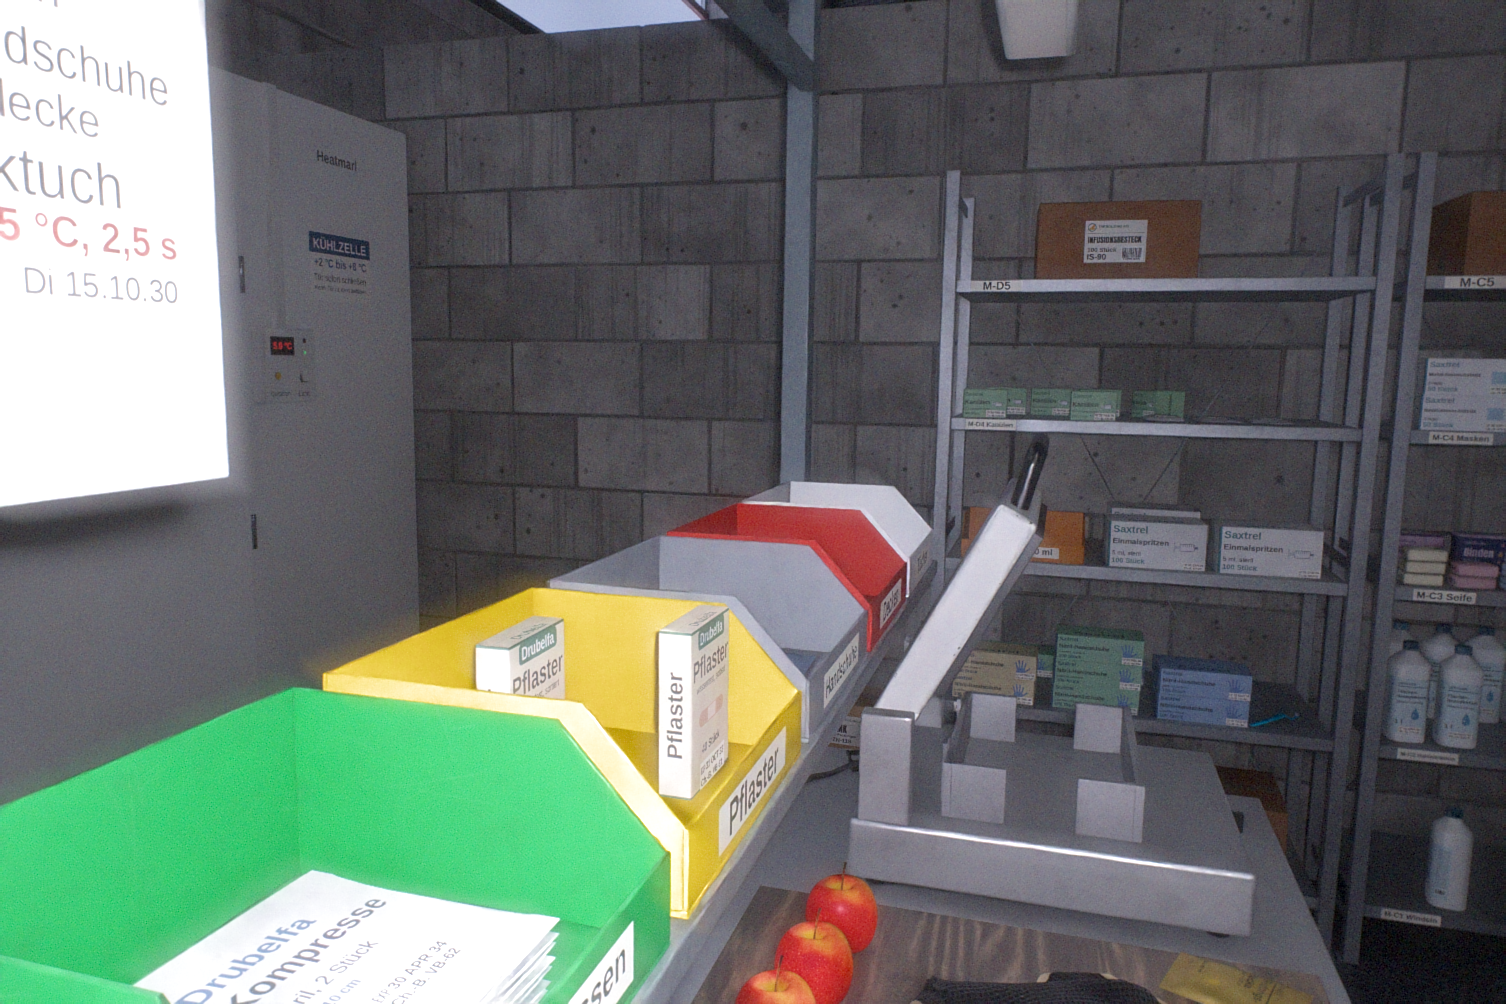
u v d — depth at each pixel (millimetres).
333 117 3348
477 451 3856
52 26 396
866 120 3307
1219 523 2737
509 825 537
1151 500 3201
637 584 1029
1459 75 2840
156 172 445
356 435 3539
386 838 560
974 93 3204
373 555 3661
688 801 683
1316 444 2990
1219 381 3105
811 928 1025
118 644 2581
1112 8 3065
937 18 3208
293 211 3198
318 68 3852
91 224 417
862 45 3283
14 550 2311
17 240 388
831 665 869
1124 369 3177
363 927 459
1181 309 3111
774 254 3445
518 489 3826
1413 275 2463
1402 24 2863
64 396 409
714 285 3517
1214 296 2790
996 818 1235
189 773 502
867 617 1027
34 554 2357
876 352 3388
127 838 469
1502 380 2467
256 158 3043
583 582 911
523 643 648
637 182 3551
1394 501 2532
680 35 3446
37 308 397
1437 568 2554
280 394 3115
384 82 3787
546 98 3609
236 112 2962
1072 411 2755
